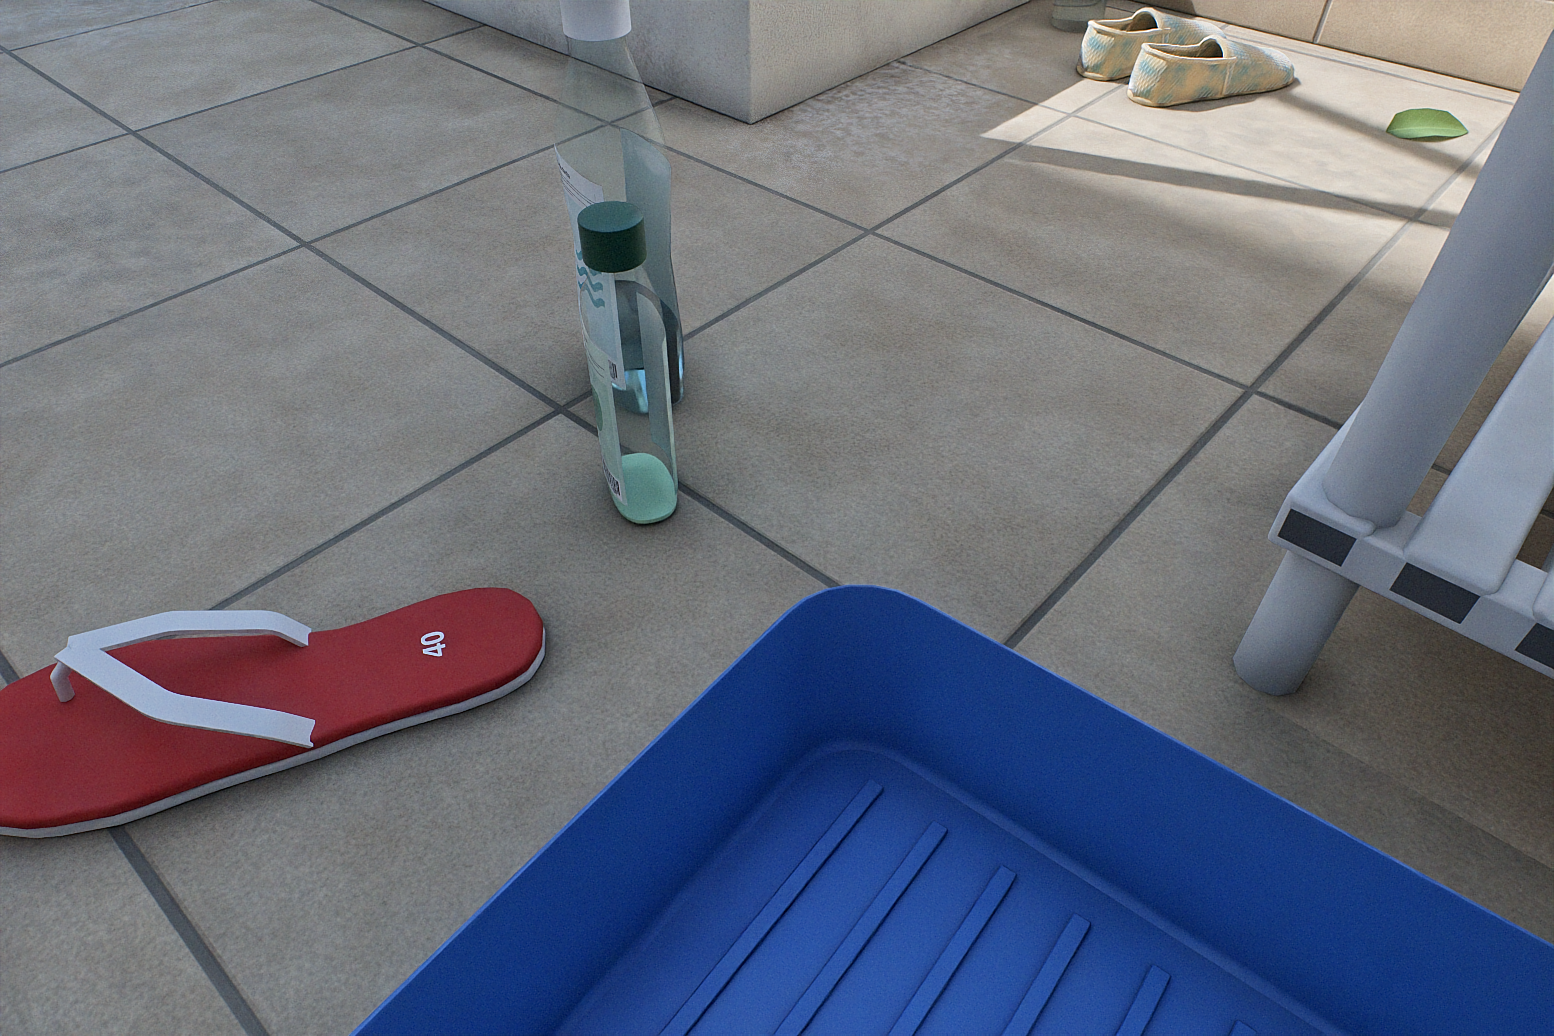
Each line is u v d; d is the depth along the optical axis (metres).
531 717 0.495
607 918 0.386
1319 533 0.434
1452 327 0.360
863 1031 0.386
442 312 0.758
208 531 0.589
